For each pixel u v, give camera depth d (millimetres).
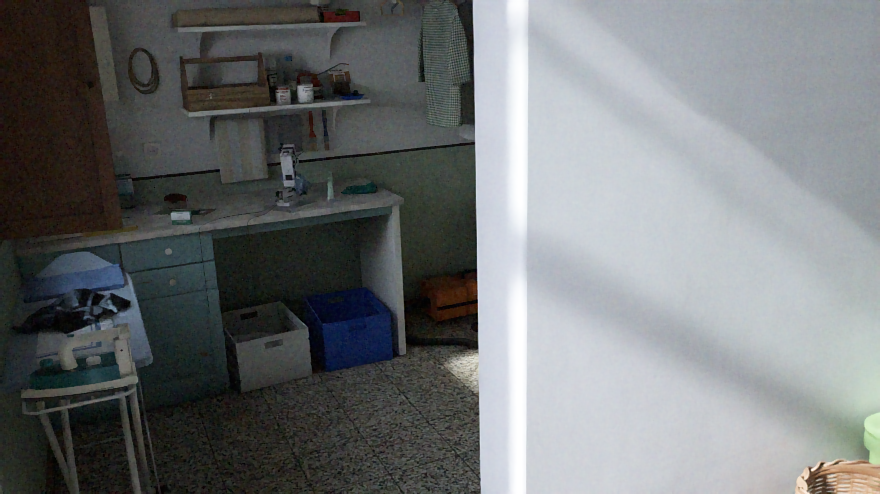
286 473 3117
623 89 1541
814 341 2016
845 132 1860
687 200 1693
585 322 1658
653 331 1753
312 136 4190
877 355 2154
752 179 1764
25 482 2444
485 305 1727
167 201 3950
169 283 3502
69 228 2094
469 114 4310
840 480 2235
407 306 4539
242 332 4187
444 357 4123
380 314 4026
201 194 4042
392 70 4319
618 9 1488
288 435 3399
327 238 4413
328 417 3541
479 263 1720
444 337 4376
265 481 3067
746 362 1920
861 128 1881
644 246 1673
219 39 3882
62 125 2020
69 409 3454
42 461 2970
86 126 2039
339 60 4175
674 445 1885
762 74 1692
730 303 1840
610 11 1481
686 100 1618
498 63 1509
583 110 1513
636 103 1564
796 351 1994
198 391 3738
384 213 3899
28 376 1983
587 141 1536
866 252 2015
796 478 2138
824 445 2155
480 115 1609
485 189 1641
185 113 3730
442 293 4484
